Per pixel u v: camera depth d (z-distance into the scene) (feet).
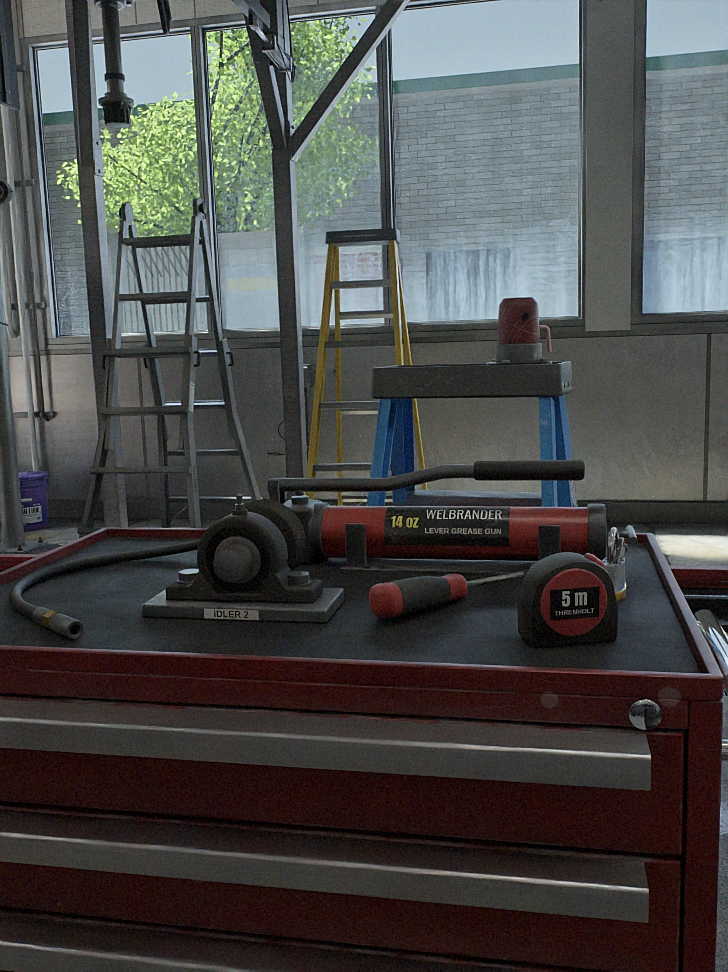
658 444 19.012
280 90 16.030
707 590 13.690
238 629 2.554
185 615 2.665
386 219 19.437
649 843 2.084
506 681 2.093
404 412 6.188
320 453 20.540
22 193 20.787
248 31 14.810
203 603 2.681
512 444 19.630
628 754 1.953
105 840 2.262
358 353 20.005
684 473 18.997
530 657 2.254
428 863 2.116
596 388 19.091
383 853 2.164
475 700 2.115
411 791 2.184
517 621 2.542
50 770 2.383
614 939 2.138
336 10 18.979
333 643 2.408
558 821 2.120
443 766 2.038
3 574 3.154
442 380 5.544
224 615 2.637
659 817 2.070
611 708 2.053
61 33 20.252
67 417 21.679
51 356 21.516
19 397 21.854
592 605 2.308
